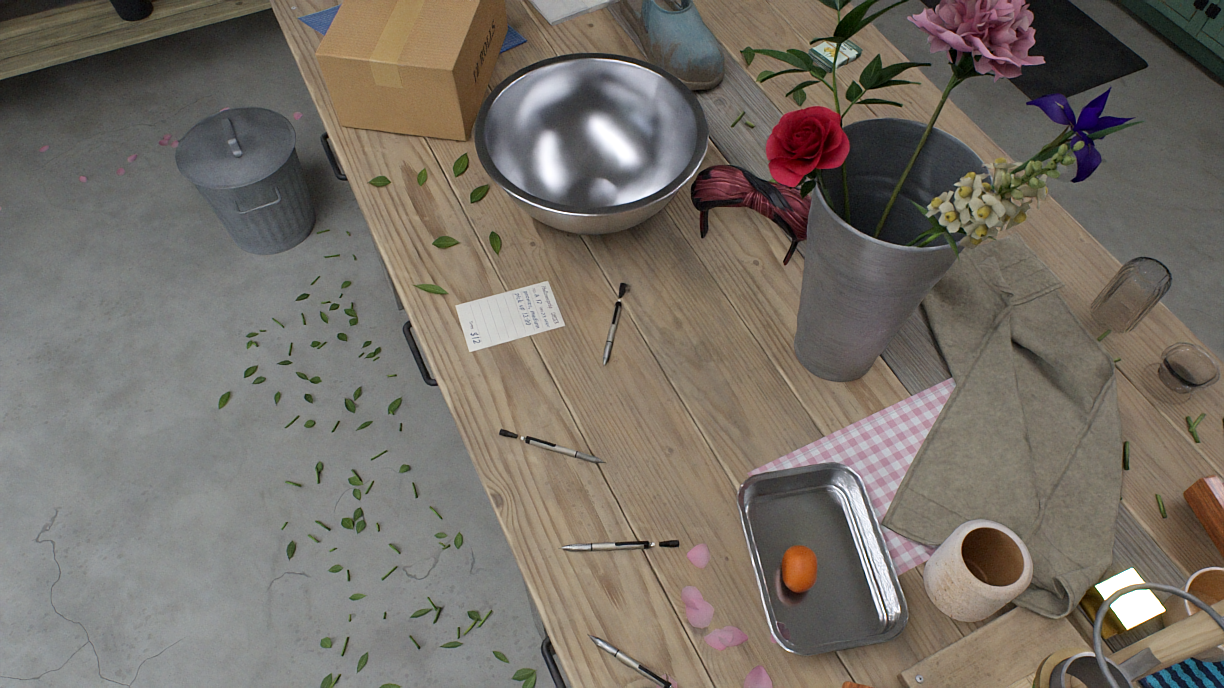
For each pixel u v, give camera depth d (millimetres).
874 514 1008
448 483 2044
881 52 1543
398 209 1322
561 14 1575
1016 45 877
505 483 1071
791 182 798
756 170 1376
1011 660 941
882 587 987
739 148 1404
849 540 1030
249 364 2222
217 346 2252
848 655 960
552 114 1352
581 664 951
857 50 1521
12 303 2322
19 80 2821
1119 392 1154
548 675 1804
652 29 1470
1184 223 2527
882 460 1092
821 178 846
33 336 2263
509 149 1307
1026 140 2715
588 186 1351
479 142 1205
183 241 2449
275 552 1946
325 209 2522
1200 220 2535
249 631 1848
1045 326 1209
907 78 1504
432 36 1314
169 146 2659
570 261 1269
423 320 1207
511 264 1264
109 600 1882
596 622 977
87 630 1845
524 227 1304
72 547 1947
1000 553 956
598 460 1082
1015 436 1097
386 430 2120
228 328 2284
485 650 1831
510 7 1604
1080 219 2532
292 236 2409
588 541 1030
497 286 1241
